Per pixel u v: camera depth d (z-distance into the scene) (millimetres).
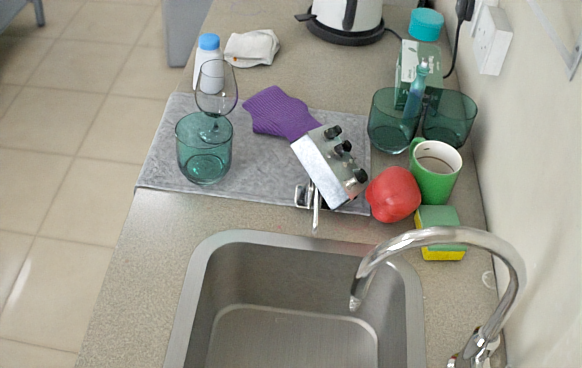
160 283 810
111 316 764
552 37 653
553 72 739
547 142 740
